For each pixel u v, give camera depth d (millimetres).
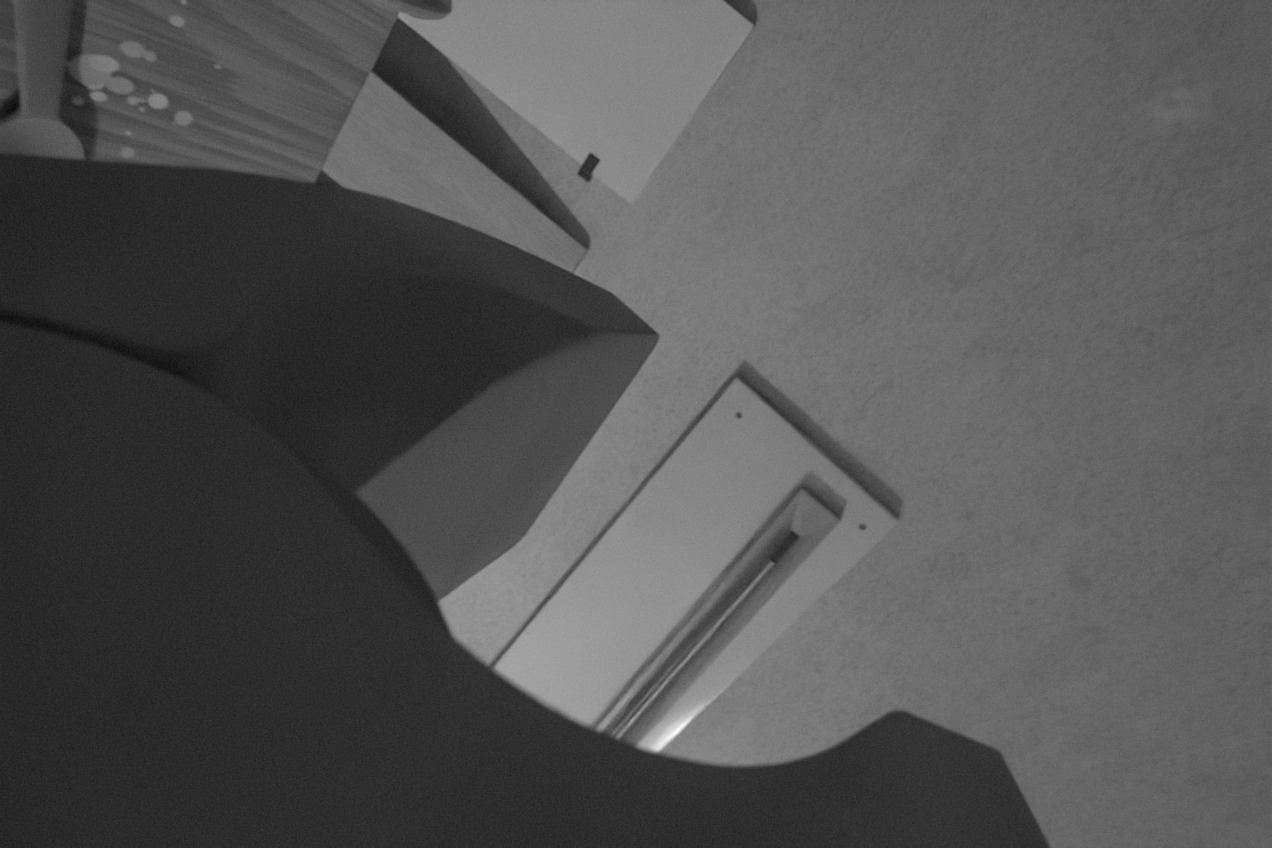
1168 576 849
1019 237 865
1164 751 874
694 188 1013
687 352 1048
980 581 932
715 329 1027
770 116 960
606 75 995
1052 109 835
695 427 1036
